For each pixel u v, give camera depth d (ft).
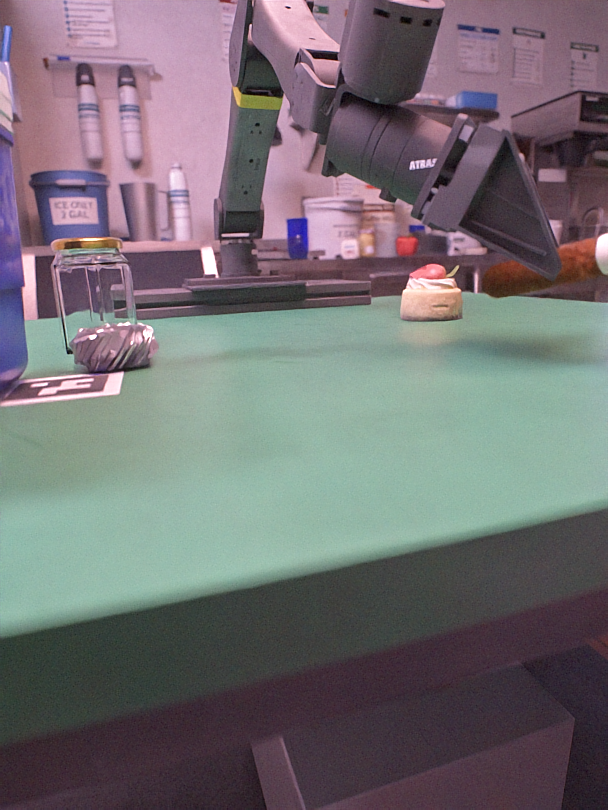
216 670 0.444
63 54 6.331
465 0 7.777
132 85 6.424
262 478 0.631
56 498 0.596
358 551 0.464
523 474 0.611
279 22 1.723
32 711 0.402
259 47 1.864
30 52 6.223
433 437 0.751
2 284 1.073
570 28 8.440
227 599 0.431
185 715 0.484
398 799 1.410
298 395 1.021
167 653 0.426
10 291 1.141
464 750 1.478
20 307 1.205
